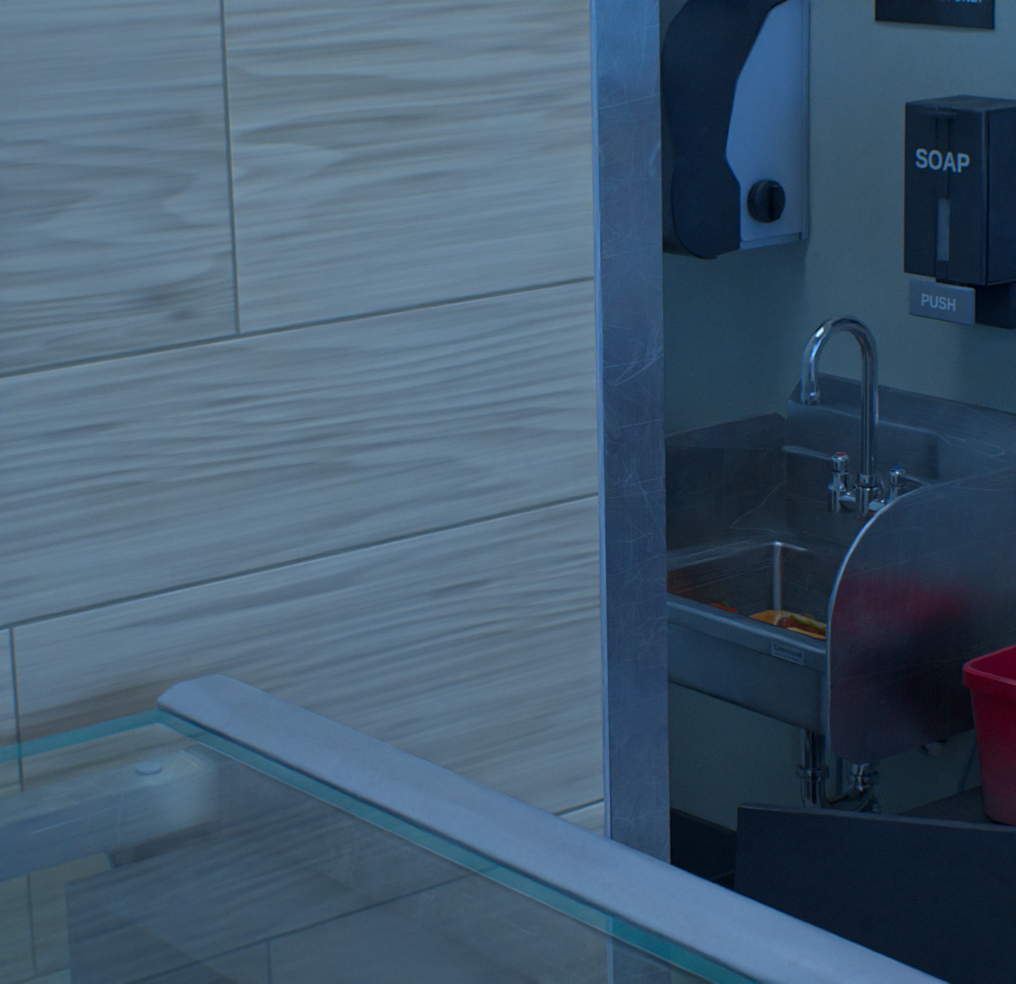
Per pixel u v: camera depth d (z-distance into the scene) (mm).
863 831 3074
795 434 3713
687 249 3564
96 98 1654
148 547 1731
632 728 2008
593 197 1904
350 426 1811
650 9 1903
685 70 3510
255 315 1750
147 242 1693
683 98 3516
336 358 1795
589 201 1904
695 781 4084
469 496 1883
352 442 1814
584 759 1990
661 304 1955
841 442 3646
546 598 1941
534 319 1891
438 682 1894
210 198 1715
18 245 1639
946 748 3661
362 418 1816
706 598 3640
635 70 1904
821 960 1273
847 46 3590
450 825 1463
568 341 1913
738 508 3694
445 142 1819
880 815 3094
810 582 3664
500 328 1874
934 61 3476
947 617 3347
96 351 1684
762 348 3813
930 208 3378
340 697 1844
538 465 1916
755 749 3965
